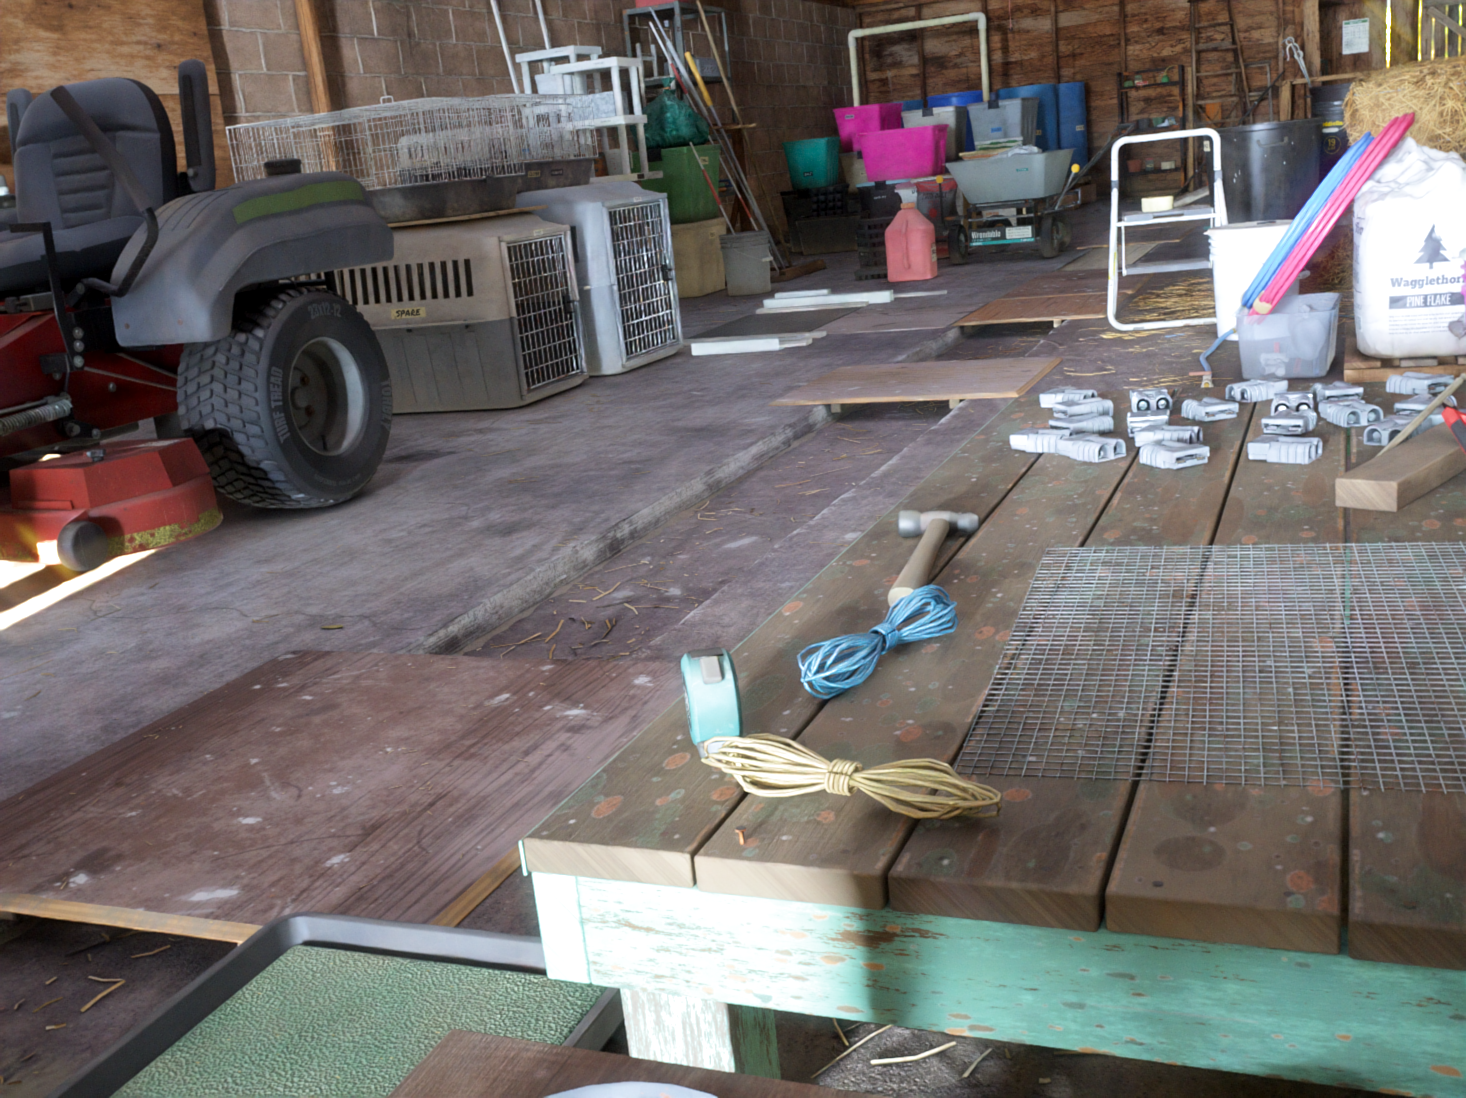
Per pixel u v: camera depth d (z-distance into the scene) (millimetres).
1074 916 904
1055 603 1452
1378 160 3938
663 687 2240
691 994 1042
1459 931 817
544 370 5470
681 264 9118
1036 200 9398
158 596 3182
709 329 7256
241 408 3636
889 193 12061
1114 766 1063
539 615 2960
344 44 7948
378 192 5305
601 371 5938
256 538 3650
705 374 5685
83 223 3967
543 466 4179
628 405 5124
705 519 3603
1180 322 5566
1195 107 14589
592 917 1058
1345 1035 864
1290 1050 880
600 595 3041
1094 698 1194
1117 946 905
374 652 2615
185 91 3885
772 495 3796
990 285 7902
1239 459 2036
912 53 16069
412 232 5270
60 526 3248
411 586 3035
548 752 2033
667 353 6323
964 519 1727
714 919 1016
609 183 6101
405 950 1501
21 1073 1529
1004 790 1049
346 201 3983
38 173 4001
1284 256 4135
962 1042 1297
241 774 2076
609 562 3310
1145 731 1123
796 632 1452
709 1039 1096
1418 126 6119
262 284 4051
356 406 4019
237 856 1810
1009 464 2089
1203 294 6449
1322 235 3977
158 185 3872
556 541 3283
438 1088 601
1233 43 14684
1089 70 15435
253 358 3626
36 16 6019
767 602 2656
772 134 13830
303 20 7573
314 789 1993
